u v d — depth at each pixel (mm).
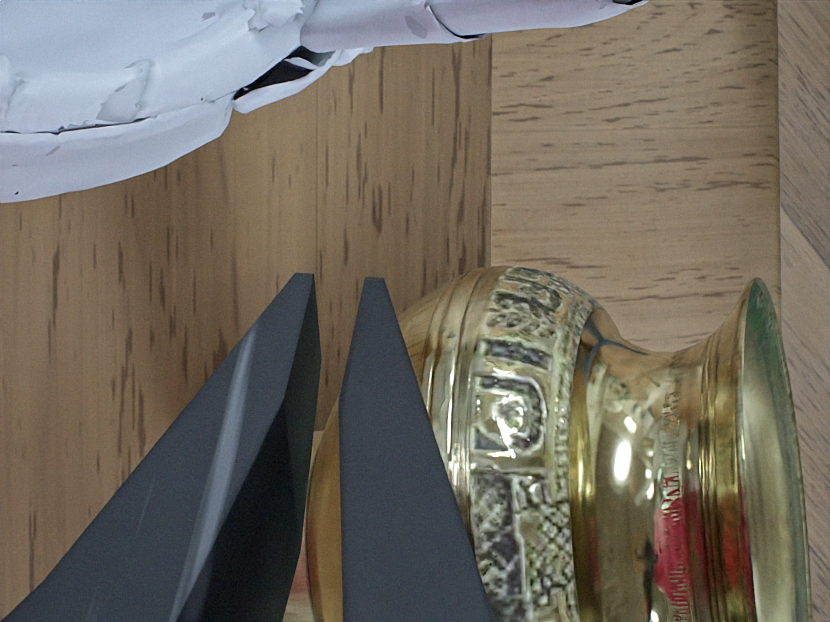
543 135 858
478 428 412
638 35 876
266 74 382
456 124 506
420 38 329
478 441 411
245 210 483
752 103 903
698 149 892
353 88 494
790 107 1471
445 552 149
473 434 412
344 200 494
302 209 490
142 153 364
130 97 349
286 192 488
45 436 465
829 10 1481
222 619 155
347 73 493
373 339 167
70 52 385
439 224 506
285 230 488
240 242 483
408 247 502
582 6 286
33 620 144
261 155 484
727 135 898
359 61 494
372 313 170
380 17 337
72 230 465
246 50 358
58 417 466
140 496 153
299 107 488
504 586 406
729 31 896
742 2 898
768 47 905
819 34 1479
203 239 479
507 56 849
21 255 461
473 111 508
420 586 146
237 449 157
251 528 159
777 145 912
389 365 165
